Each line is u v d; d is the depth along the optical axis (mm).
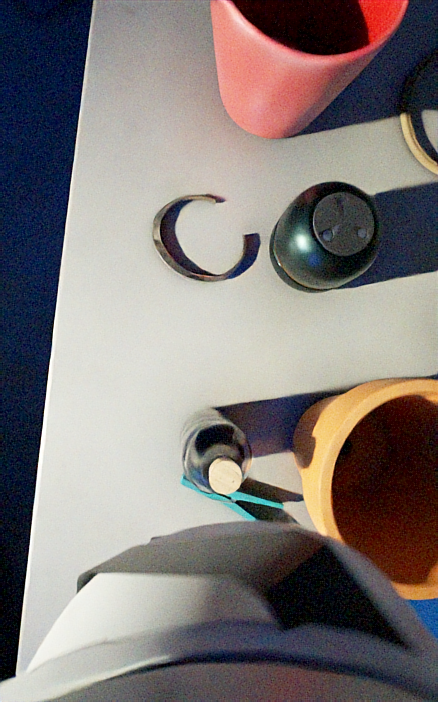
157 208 275
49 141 1145
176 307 275
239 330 280
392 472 271
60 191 1146
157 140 276
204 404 276
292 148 288
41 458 262
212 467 177
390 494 259
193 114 280
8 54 1137
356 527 231
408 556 208
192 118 280
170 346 274
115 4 275
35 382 1125
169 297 275
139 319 272
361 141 295
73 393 265
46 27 1152
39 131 1142
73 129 1155
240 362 280
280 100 229
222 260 280
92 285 268
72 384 265
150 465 270
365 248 225
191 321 276
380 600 60
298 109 237
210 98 282
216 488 175
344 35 251
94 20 273
